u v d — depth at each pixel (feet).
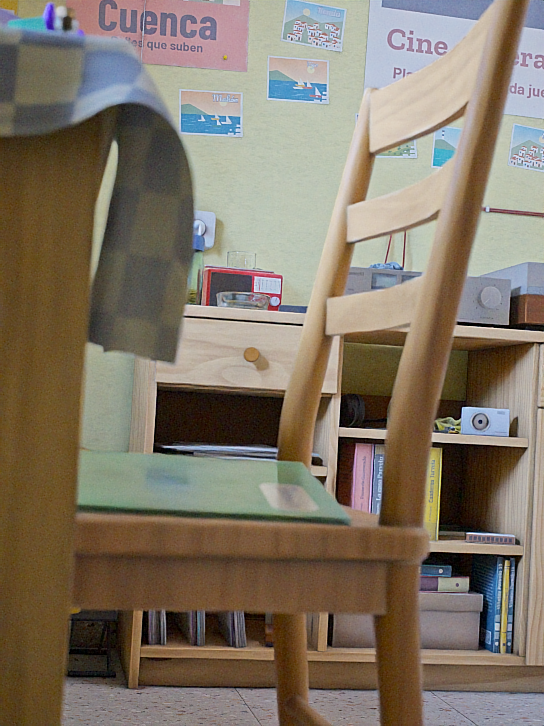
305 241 9.343
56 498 2.326
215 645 7.877
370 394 9.391
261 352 7.821
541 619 8.100
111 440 9.011
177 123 9.196
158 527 2.687
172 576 2.772
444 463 9.414
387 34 9.526
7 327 2.322
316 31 9.424
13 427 2.316
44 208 2.343
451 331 2.961
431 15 9.599
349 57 9.467
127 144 2.403
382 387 9.411
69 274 2.347
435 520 8.163
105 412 9.011
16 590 2.306
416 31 9.571
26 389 2.324
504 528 8.527
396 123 3.828
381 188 9.473
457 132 9.605
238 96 9.290
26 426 2.321
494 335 8.132
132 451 8.610
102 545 2.645
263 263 9.276
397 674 2.887
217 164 9.240
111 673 7.913
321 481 8.082
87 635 8.885
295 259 9.323
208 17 9.266
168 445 7.907
